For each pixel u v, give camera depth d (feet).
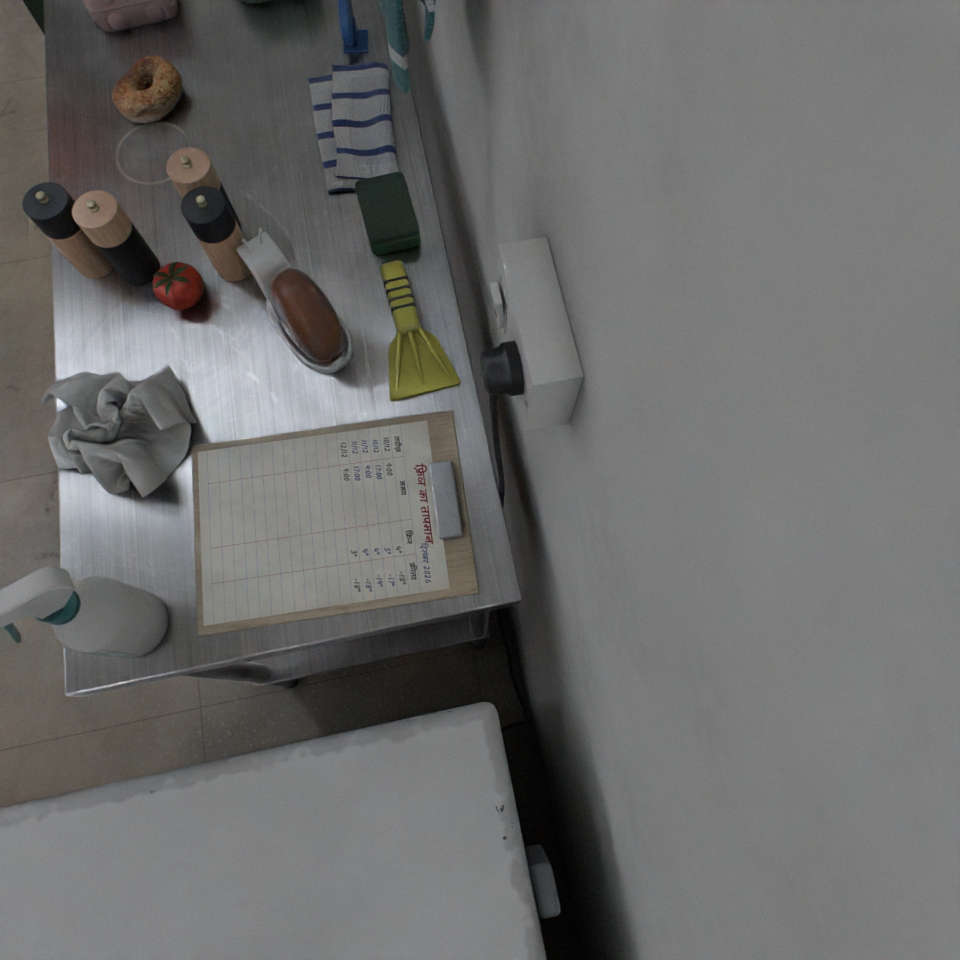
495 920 2.315
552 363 1.623
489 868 2.359
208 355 2.923
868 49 0.538
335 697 5.201
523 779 5.059
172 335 2.947
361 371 2.913
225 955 2.275
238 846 2.367
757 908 1.145
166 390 2.752
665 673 1.418
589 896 3.558
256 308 2.990
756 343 0.796
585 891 3.702
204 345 2.936
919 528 0.584
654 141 0.971
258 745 5.097
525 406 1.745
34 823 2.377
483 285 3.140
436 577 2.656
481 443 2.830
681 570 1.201
